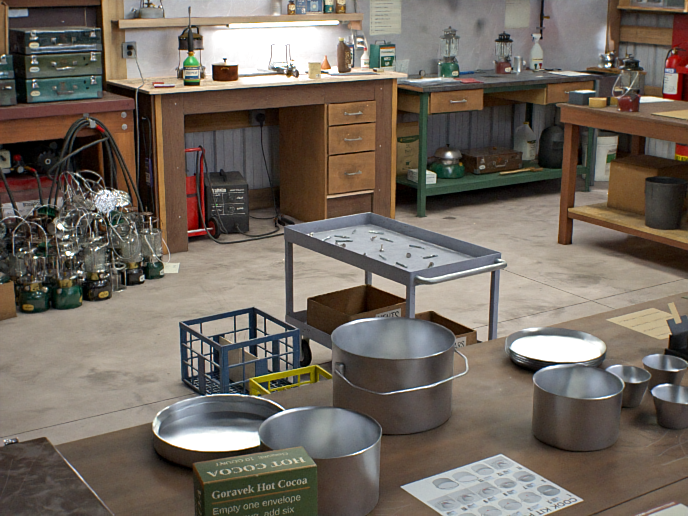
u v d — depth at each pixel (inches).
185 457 69.85
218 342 175.42
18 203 237.74
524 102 342.16
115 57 257.28
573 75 307.34
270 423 67.19
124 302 214.03
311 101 261.99
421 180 284.23
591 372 77.43
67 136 234.39
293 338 166.92
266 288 223.75
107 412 161.45
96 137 261.44
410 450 73.26
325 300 179.33
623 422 77.79
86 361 182.13
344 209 276.52
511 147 346.13
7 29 226.92
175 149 244.60
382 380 74.42
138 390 169.90
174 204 247.75
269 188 296.66
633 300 216.74
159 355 185.18
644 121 230.35
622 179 252.82
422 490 67.61
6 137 227.75
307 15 276.96
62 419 158.80
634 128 233.05
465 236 267.25
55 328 198.51
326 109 264.96
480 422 77.79
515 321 203.72
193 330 166.39
